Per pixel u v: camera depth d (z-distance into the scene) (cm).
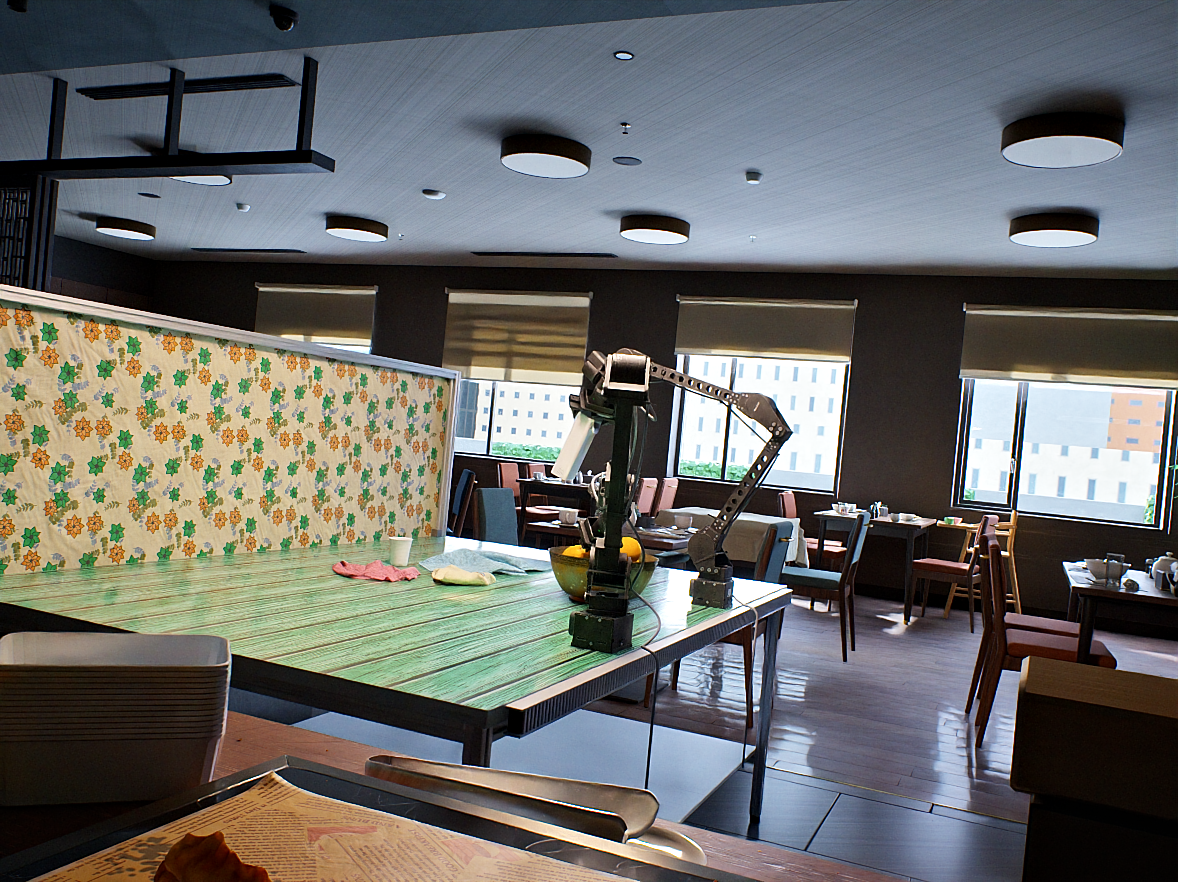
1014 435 867.2
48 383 220.9
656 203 712.2
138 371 242.4
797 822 321.4
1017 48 400.2
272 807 65.8
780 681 520.7
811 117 503.3
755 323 938.7
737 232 781.2
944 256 797.8
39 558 222.6
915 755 408.7
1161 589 419.1
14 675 71.4
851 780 368.7
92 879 53.8
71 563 230.2
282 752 89.8
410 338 1092.9
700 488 956.9
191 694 75.7
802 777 367.2
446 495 368.4
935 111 478.7
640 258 928.8
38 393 218.9
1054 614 832.0
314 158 476.9
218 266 1205.0
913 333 883.7
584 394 284.6
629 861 62.6
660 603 259.6
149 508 249.1
